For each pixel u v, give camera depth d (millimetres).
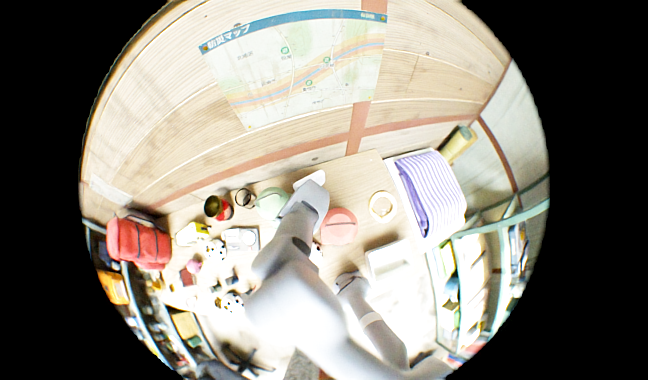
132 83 80
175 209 607
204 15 74
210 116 280
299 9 128
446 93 369
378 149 678
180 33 78
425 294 933
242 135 379
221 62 176
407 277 430
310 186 342
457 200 514
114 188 224
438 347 513
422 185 587
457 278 752
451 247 896
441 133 681
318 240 522
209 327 887
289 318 77
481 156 637
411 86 341
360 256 486
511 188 370
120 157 180
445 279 875
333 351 60
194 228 475
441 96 386
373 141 601
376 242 499
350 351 59
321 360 56
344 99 356
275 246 163
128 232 261
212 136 335
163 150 283
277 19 136
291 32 168
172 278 461
